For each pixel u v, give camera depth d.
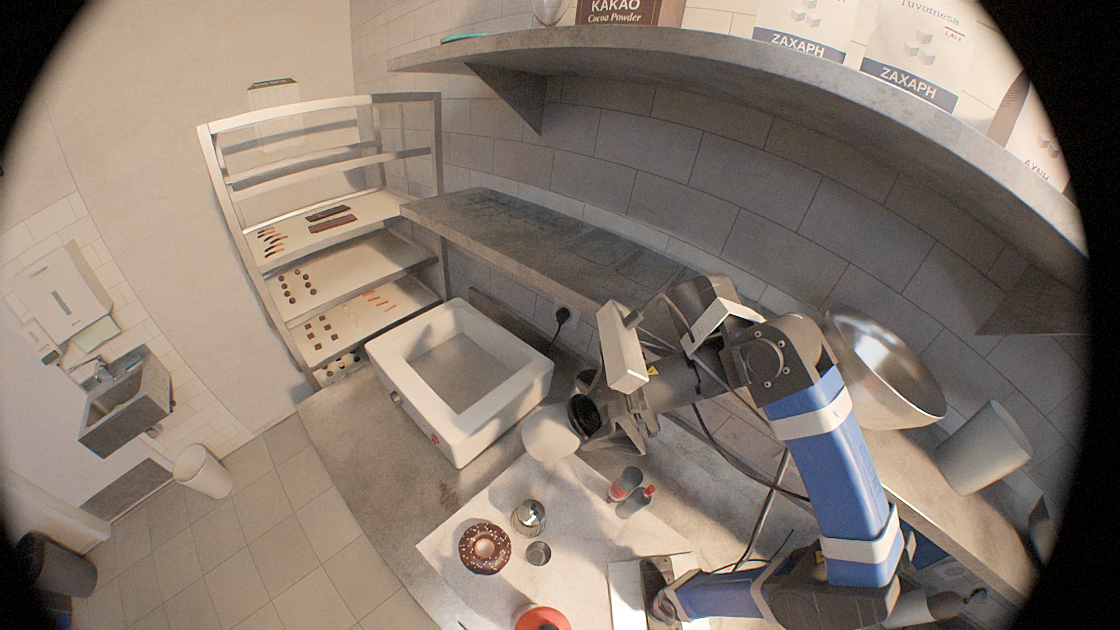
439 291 1.264
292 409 1.584
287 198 1.045
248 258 0.522
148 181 0.549
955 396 0.232
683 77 0.264
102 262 0.504
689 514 0.600
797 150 0.303
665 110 0.403
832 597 0.129
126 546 0.675
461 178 0.825
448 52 0.325
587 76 0.425
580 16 0.280
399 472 0.626
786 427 0.188
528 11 0.427
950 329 0.222
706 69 0.201
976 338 0.190
